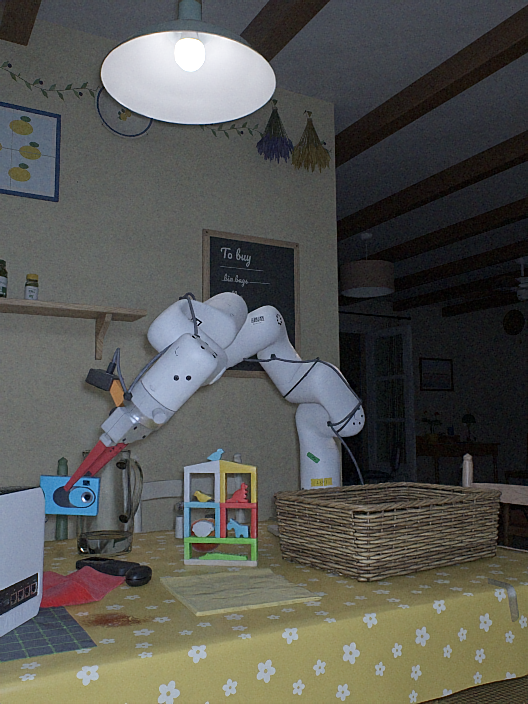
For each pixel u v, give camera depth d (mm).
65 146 2334
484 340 8326
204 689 754
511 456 7866
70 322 2276
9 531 819
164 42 1330
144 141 2488
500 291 5870
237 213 2657
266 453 2605
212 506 1209
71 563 1224
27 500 866
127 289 2392
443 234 4879
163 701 726
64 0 2235
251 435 2580
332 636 849
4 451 2127
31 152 2263
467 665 955
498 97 2925
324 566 1131
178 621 859
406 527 1103
